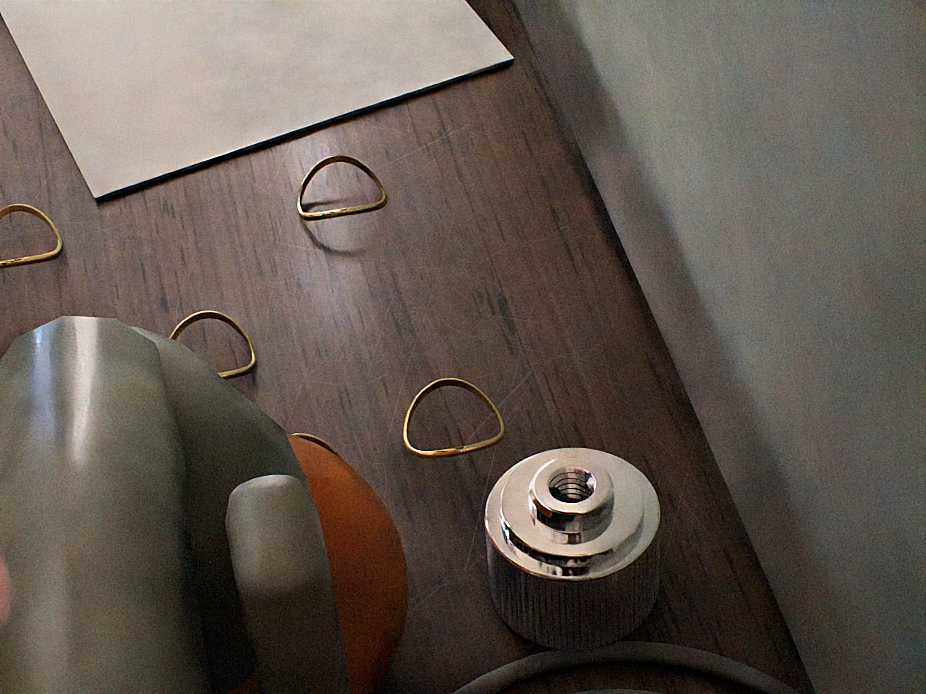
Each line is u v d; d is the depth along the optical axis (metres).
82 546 0.211
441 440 0.410
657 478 0.399
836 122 0.338
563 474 0.361
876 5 0.307
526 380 0.421
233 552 0.210
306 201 0.466
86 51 0.513
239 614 0.251
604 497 0.355
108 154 0.482
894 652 0.364
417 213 0.461
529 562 0.354
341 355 0.429
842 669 0.401
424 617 0.378
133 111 0.493
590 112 0.536
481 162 0.473
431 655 0.371
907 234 0.315
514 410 0.415
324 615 0.212
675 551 0.385
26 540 0.213
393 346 0.430
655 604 0.377
